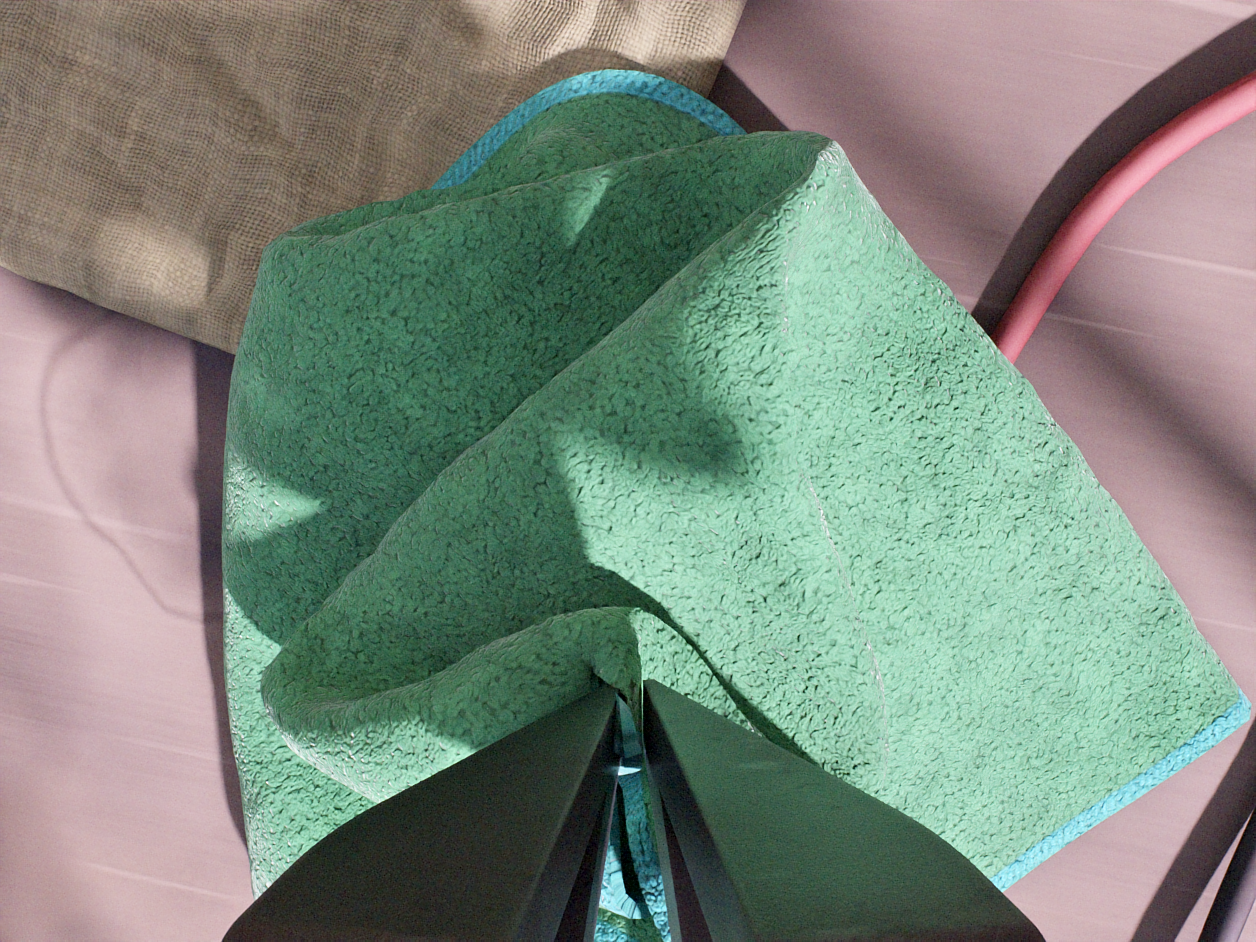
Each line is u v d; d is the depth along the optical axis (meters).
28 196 0.181
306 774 0.182
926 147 0.173
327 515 0.167
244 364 0.165
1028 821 0.187
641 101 0.160
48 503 0.197
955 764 0.181
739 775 0.101
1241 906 0.184
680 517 0.142
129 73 0.176
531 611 0.153
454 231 0.148
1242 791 0.189
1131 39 0.167
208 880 0.210
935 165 0.173
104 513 0.197
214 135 0.177
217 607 0.199
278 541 0.172
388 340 0.152
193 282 0.181
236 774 0.205
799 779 0.099
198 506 0.195
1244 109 0.161
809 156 0.145
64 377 0.192
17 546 0.200
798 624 0.145
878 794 0.148
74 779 0.208
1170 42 0.167
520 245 0.149
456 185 0.155
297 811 0.181
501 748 0.109
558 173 0.155
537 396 0.147
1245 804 0.189
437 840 0.085
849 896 0.075
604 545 0.146
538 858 0.082
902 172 0.174
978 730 0.179
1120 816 0.191
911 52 0.170
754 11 0.171
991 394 0.167
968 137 0.172
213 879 0.210
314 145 0.176
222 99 0.176
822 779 0.099
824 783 0.098
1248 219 0.171
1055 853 0.194
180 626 0.200
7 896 0.214
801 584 0.142
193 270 0.181
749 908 0.073
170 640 0.201
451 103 0.173
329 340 0.154
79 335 0.191
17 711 0.206
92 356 0.191
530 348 0.154
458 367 0.153
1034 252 0.174
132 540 0.197
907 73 0.171
